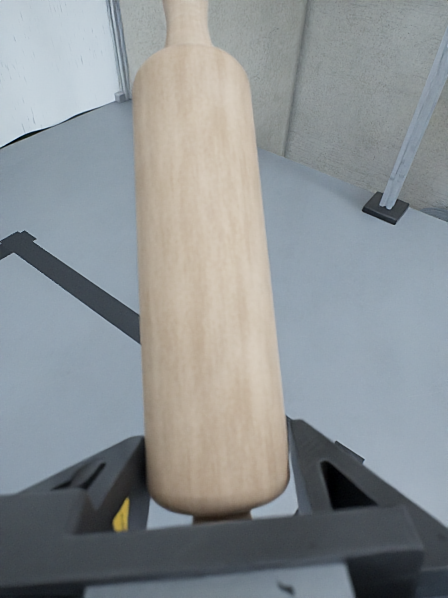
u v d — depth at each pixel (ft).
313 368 1.504
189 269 0.346
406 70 5.021
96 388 1.422
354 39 5.182
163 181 0.370
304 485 0.320
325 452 0.344
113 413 1.361
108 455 0.342
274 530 0.204
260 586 0.189
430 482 1.237
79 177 2.329
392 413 1.390
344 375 1.488
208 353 0.331
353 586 0.204
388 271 1.871
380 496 0.300
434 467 1.269
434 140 5.302
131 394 1.410
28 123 2.646
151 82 0.396
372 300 1.745
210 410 0.322
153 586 0.193
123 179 2.327
